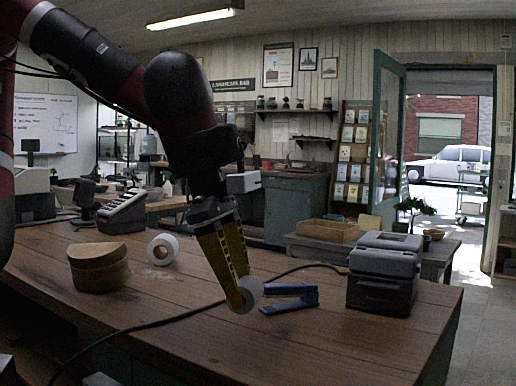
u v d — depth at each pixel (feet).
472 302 10.885
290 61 17.160
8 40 2.399
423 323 2.507
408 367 1.975
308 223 8.337
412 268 2.562
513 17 12.102
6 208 2.172
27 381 3.216
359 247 2.771
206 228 1.853
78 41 2.195
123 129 21.821
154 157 20.954
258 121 18.282
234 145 1.919
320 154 16.843
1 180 2.200
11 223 2.192
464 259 15.336
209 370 1.962
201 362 2.020
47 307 2.788
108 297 2.796
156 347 2.159
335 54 16.099
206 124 1.927
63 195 11.802
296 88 17.154
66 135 20.848
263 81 17.941
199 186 1.956
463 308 10.487
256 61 18.075
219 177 1.999
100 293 2.858
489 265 13.533
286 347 2.214
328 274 3.511
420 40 14.238
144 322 2.445
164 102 1.878
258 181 2.051
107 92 2.306
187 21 15.039
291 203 15.301
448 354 2.924
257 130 18.348
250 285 1.989
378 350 2.172
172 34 18.133
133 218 4.744
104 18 15.188
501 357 7.667
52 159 20.350
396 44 14.741
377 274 2.667
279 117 17.706
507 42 12.429
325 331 2.419
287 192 15.353
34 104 19.097
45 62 19.306
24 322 4.204
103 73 2.253
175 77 1.876
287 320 2.571
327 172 16.165
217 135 1.890
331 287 3.190
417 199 7.155
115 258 2.881
